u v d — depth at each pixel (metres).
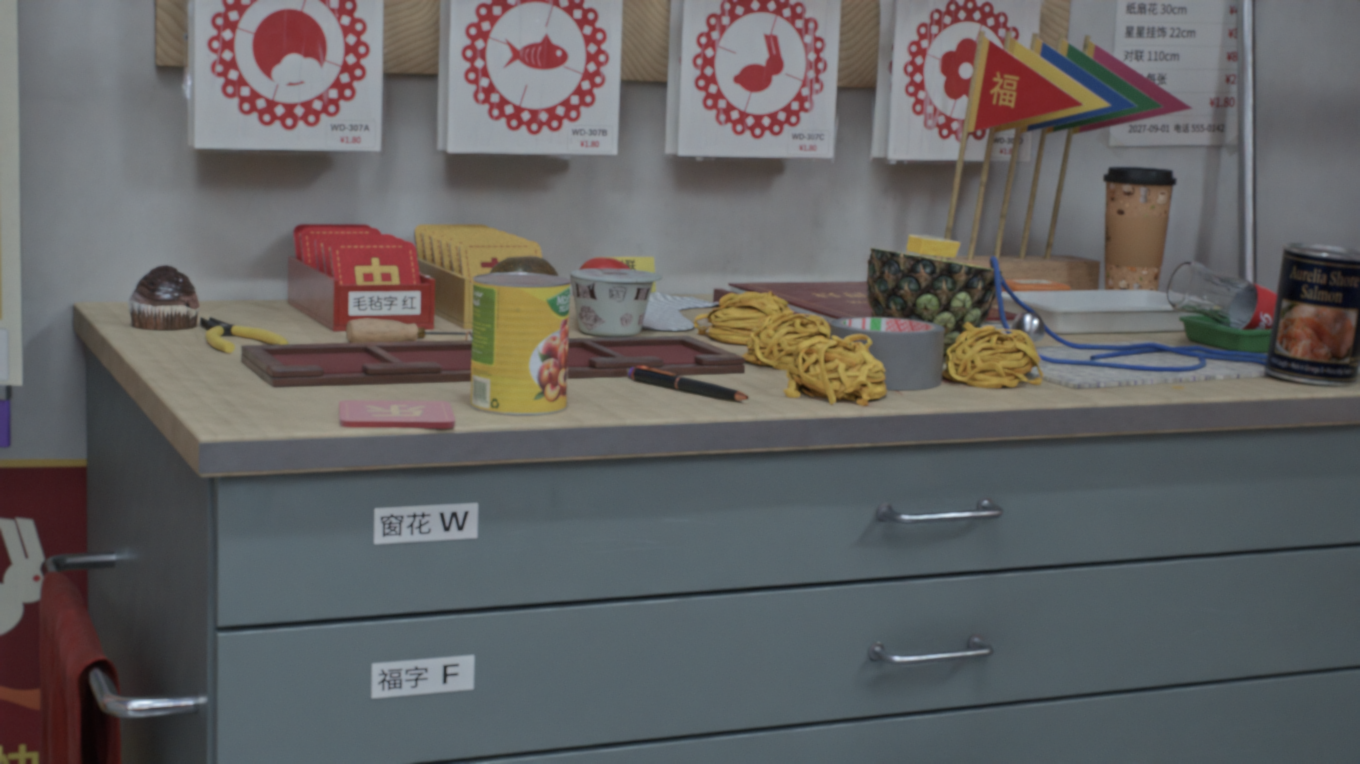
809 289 2.263
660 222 2.355
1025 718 1.815
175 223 2.143
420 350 1.837
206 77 2.050
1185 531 1.849
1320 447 1.893
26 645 2.154
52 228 2.096
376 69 2.116
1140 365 1.923
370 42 2.108
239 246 2.173
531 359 1.598
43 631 1.866
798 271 2.435
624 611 1.644
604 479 1.618
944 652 1.732
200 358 1.805
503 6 2.156
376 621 1.566
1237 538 1.873
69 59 2.075
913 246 1.951
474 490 1.577
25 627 2.151
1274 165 2.678
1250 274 2.591
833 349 1.739
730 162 2.377
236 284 2.179
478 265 2.069
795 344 1.868
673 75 2.281
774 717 1.715
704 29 2.249
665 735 1.678
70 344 2.122
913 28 2.348
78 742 1.645
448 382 1.736
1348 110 2.710
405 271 2.038
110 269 2.125
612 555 1.632
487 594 1.596
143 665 1.826
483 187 2.266
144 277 1.960
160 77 2.112
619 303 2.009
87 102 2.088
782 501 1.683
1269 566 1.893
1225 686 1.897
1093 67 2.349
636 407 1.659
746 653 1.694
